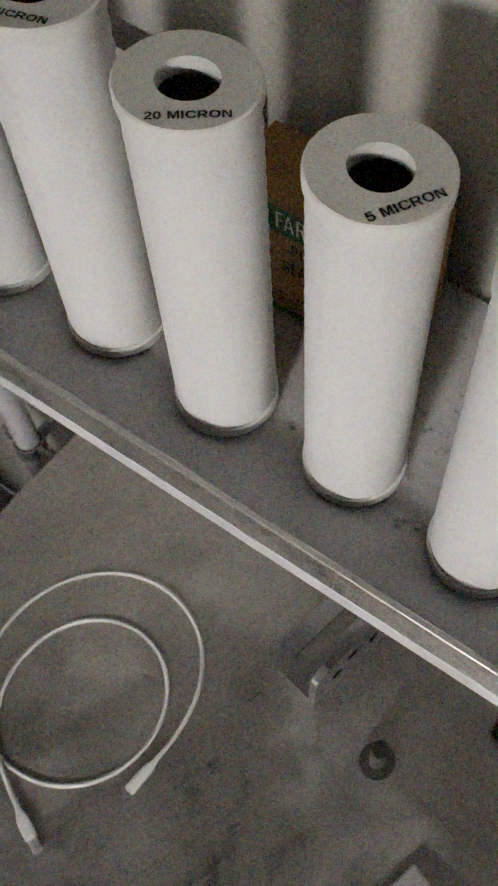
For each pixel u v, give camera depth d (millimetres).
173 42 426
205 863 880
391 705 972
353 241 391
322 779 929
